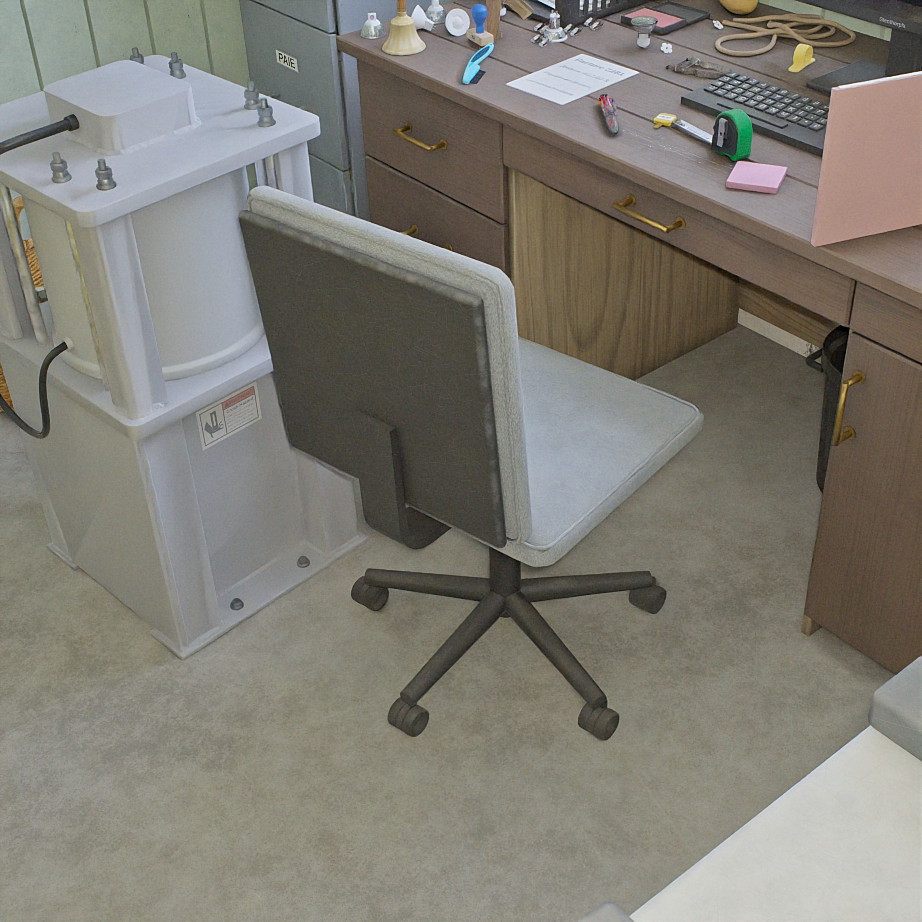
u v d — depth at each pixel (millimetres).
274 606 2395
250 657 2295
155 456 2073
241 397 2242
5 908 1909
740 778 2047
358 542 2516
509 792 2042
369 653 2292
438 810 2020
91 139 1955
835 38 2486
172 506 2143
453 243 2618
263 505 2393
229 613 2371
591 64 2421
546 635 2164
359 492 2653
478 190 2478
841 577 2126
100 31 2951
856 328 1889
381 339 1662
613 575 2292
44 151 1957
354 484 2674
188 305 2049
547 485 1896
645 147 2127
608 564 2453
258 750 2127
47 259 2035
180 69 2171
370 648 2302
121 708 2211
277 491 2405
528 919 1863
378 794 2048
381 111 2629
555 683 2220
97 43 2959
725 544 2486
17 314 2198
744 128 2035
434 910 1880
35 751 2143
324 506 2418
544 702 2187
